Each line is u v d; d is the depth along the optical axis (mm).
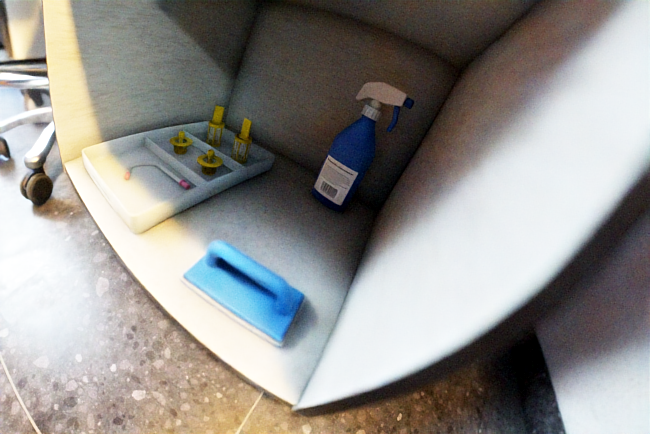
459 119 186
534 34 68
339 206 410
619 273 231
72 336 147
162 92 321
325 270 290
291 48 403
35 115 216
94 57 160
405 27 262
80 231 248
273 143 531
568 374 252
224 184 316
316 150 499
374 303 152
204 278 188
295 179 454
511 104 84
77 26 111
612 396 134
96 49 155
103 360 156
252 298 196
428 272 100
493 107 108
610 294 238
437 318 71
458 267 77
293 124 489
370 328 129
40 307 136
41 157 192
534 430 236
